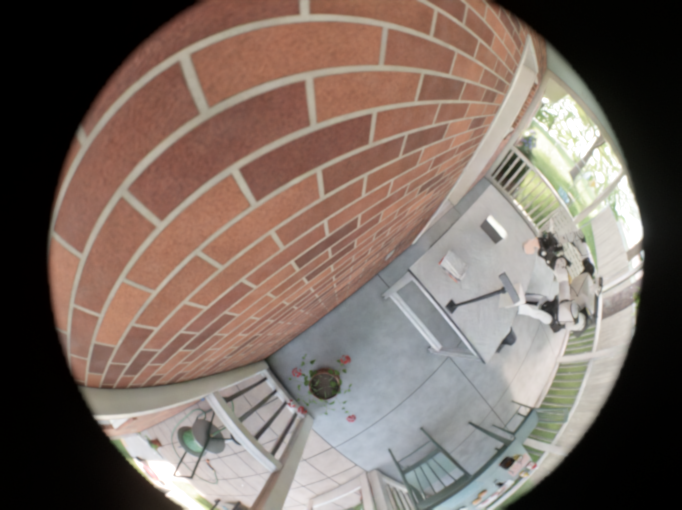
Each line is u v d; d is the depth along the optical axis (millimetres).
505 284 460
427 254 959
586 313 295
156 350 225
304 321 1138
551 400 877
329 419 1210
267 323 636
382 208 521
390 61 132
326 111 165
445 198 1150
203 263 212
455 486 272
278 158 181
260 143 150
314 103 147
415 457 985
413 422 1180
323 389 1179
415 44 110
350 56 110
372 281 1708
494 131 1038
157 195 101
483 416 1104
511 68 187
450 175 767
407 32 89
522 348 1376
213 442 713
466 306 849
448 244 987
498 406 1122
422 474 619
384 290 1677
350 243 573
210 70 56
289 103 131
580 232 495
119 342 118
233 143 129
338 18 59
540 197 2409
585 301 334
